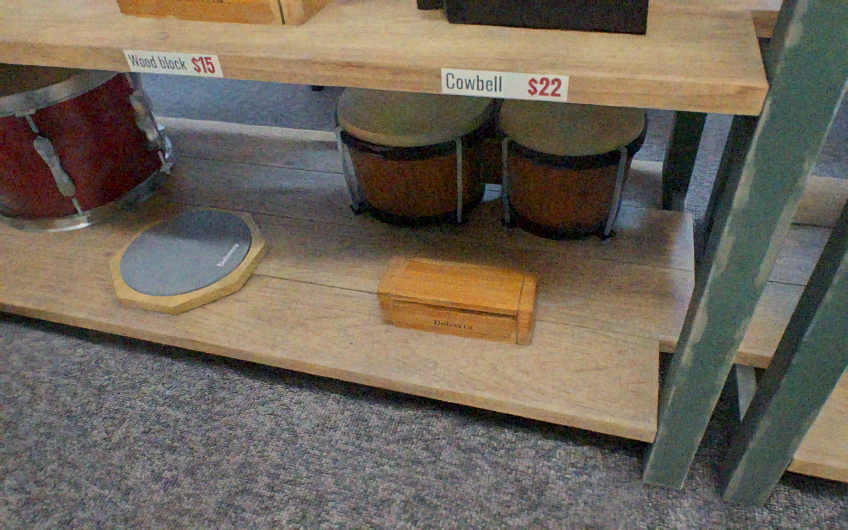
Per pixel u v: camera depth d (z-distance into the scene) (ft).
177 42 1.579
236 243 2.768
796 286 2.436
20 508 2.309
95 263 2.854
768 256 1.446
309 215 3.018
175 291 2.556
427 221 2.821
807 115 1.211
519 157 2.492
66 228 3.064
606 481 2.227
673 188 3.088
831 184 2.912
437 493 2.238
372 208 2.892
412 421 2.474
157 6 1.698
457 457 2.340
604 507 2.156
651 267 2.574
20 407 2.666
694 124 2.841
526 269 2.619
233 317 2.526
